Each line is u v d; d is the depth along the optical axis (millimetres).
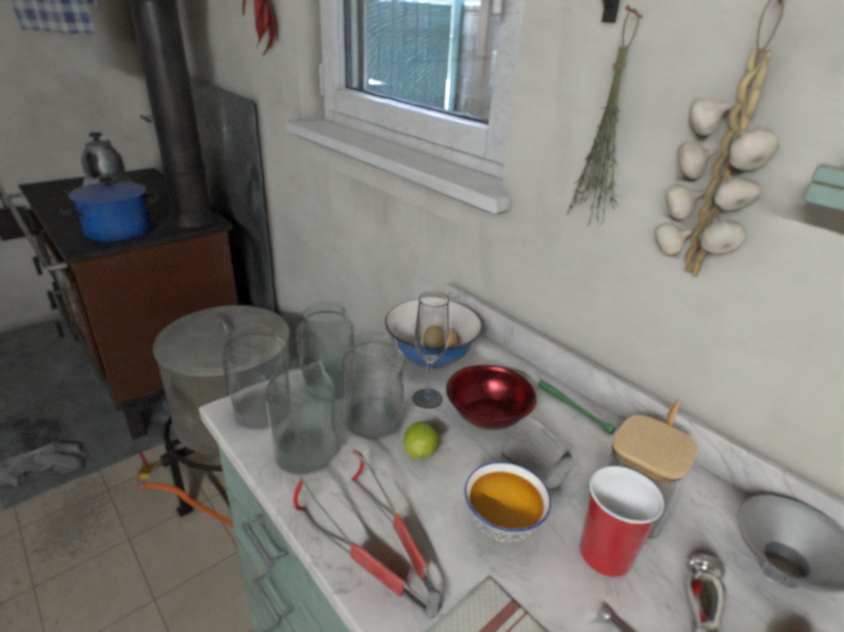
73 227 1838
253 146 1857
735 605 689
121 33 2469
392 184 1348
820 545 729
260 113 1788
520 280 1110
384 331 1590
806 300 723
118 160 1904
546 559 732
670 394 921
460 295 1241
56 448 1937
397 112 1333
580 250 975
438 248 1283
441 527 768
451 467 868
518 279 1113
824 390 739
